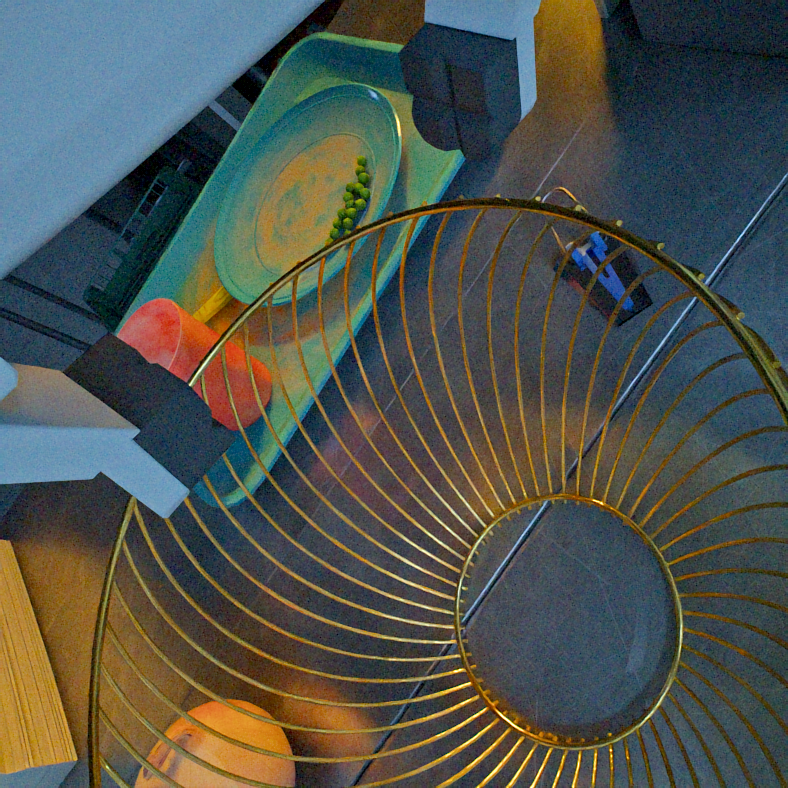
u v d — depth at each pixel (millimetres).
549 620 326
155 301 444
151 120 59
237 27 61
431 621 361
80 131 54
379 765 351
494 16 111
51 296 2071
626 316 353
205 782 325
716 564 294
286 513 447
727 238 340
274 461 445
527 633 330
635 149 388
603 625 312
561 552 334
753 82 362
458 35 115
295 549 432
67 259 2924
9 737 464
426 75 116
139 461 85
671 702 287
